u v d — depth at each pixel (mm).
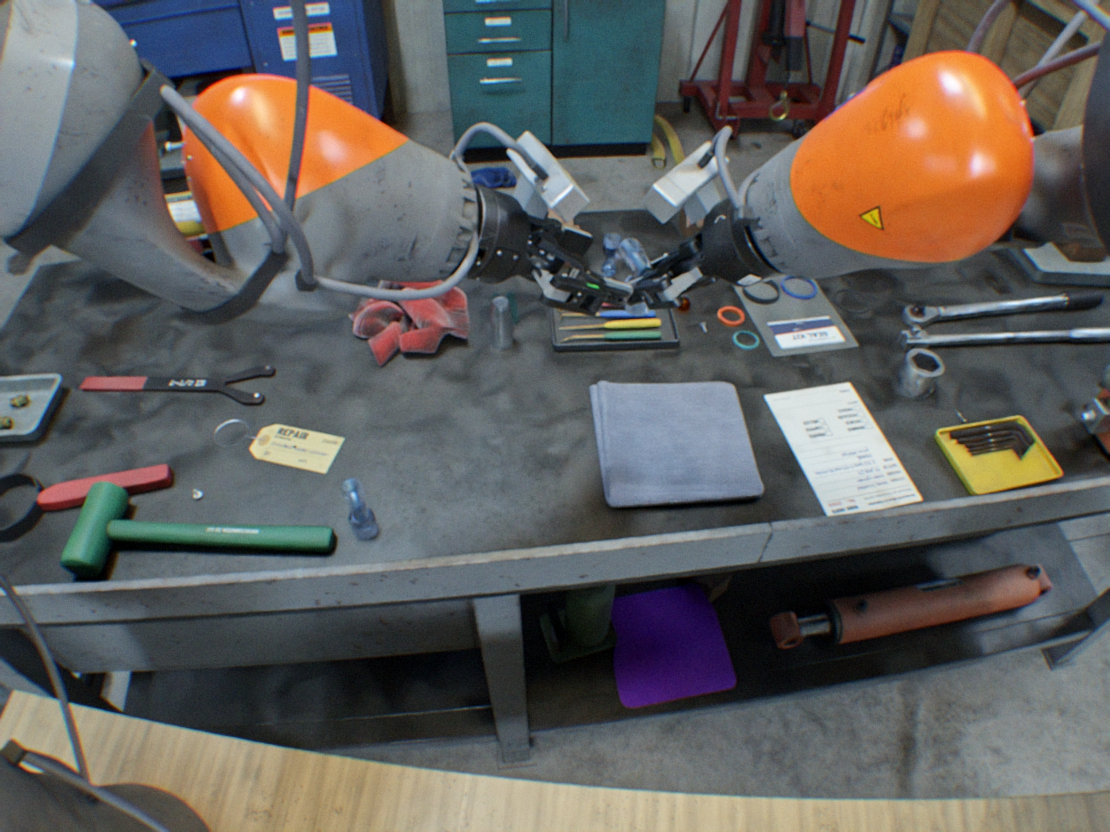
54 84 281
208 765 663
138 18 2250
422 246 490
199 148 402
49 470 890
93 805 486
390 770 670
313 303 444
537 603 1500
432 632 1073
